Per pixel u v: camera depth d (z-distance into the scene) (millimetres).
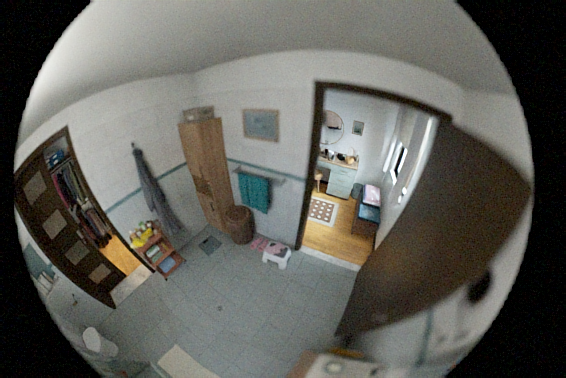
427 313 362
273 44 767
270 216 2067
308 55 891
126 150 1114
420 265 525
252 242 2289
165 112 1382
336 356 850
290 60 975
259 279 1778
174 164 1719
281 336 1144
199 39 527
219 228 2342
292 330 1203
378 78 745
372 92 813
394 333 507
